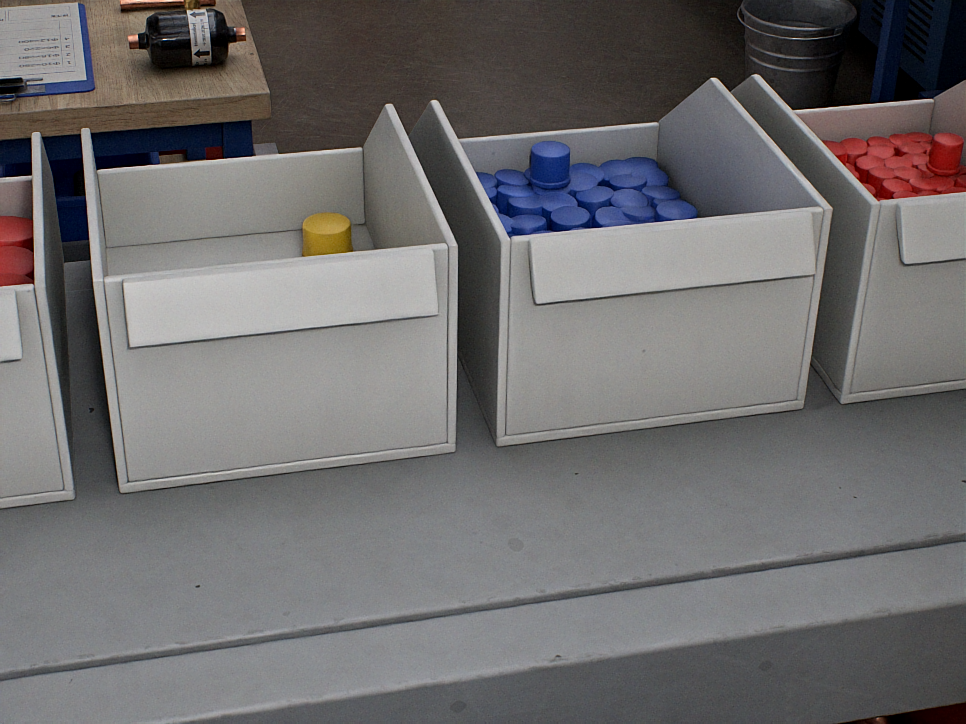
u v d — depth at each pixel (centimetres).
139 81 226.0
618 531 49.5
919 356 55.0
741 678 47.0
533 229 60.2
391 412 51.2
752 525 49.8
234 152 229.9
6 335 45.9
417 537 49.1
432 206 50.6
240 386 49.5
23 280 56.4
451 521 49.7
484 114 411.3
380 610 46.3
